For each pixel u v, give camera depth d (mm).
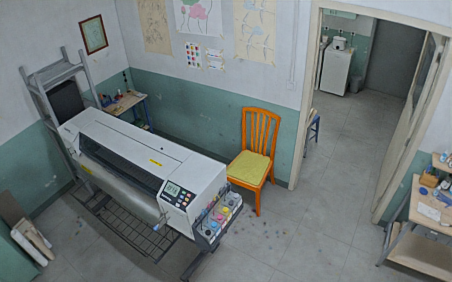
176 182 1753
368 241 2469
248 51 2410
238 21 2284
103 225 2869
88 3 2740
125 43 3375
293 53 2150
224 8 2284
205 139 3531
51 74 2540
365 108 4378
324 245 2509
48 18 2406
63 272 2391
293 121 2562
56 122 2449
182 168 1852
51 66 2600
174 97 3414
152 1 2699
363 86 4942
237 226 2790
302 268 2347
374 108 4365
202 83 2989
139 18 2960
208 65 2786
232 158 3428
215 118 3191
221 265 2449
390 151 2861
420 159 1947
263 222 2803
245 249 2568
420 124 1810
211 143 3505
